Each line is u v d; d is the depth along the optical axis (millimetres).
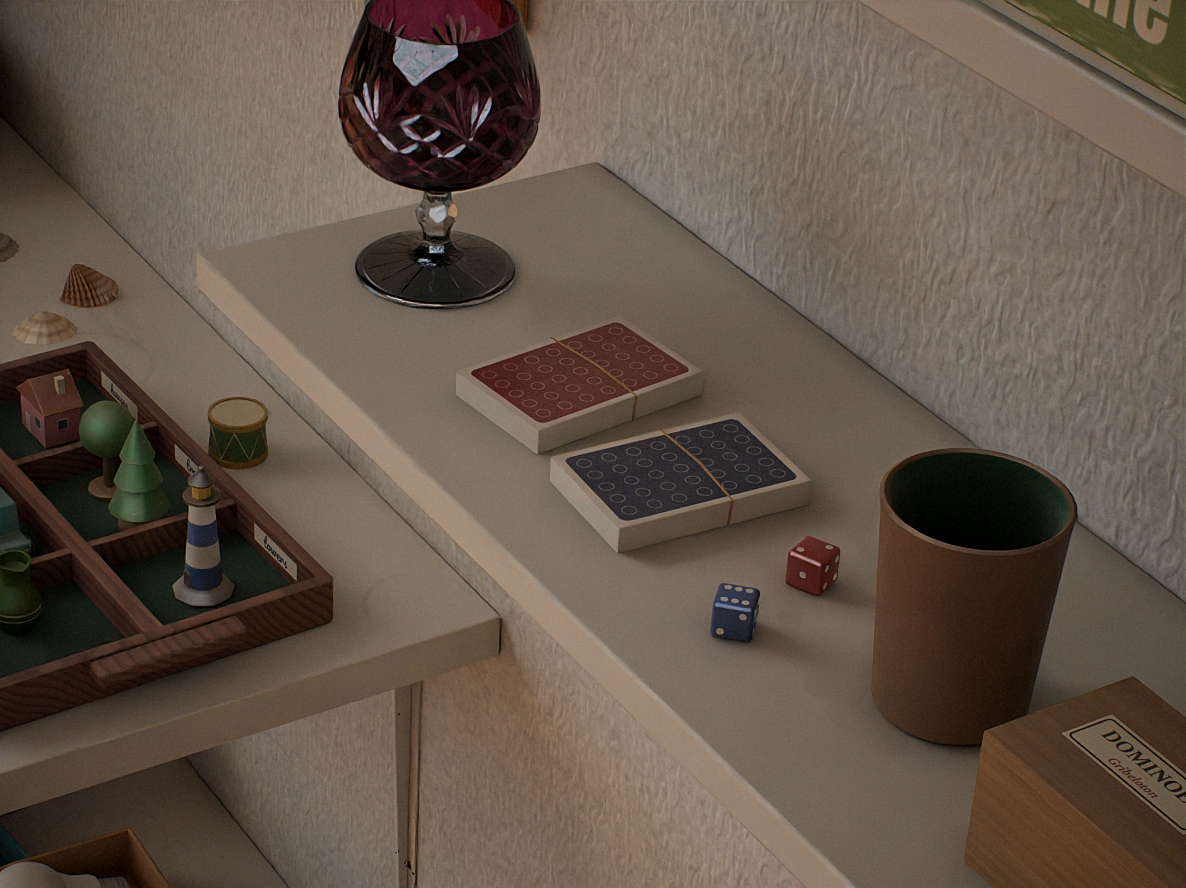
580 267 1342
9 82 2146
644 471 1171
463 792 1762
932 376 1243
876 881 979
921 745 1045
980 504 1058
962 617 1010
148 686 1581
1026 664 1032
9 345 1887
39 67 2084
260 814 2070
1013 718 1046
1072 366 1160
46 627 1611
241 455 1770
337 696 1616
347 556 1699
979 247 1193
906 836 1000
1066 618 1118
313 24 1680
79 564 1636
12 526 1657
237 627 1585
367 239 1354
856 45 1231
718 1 1313
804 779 1024
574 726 1613
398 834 1839
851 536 1160
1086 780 941
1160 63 749
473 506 1164
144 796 2131
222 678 1591
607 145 1428
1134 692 984
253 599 1605
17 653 1589
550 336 1285
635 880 1595
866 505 1180
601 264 1345
